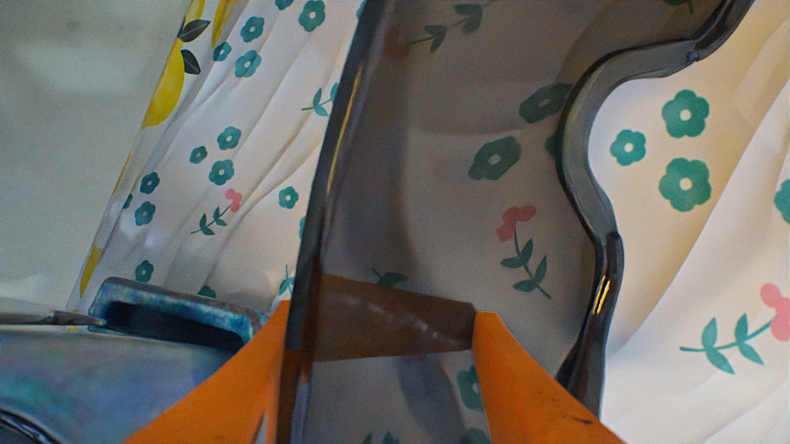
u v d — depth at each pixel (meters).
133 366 0.130
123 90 0.272
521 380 0.076
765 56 0.114
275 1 0.190
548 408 0.069
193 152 0.206
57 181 0.272
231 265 0.191
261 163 0.187
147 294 0.184
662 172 0.123
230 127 0.197
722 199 0.116
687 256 0.119
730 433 0.112
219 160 0.198
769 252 0.111
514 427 0.071
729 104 0.117
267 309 0.181
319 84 0.177
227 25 0.201
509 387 0.076
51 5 0.233
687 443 0.116
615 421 0.124
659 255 0.122
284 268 0.178
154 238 0.214
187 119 0.209
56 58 0.245
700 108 0.120
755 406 0.110
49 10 0.234
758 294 0.112
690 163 0.120
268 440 0.073
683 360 0.118
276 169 0.184
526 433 0.066
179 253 0.206
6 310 0.137
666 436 0.118
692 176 0.120
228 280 0.191
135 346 0.133
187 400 0.064
